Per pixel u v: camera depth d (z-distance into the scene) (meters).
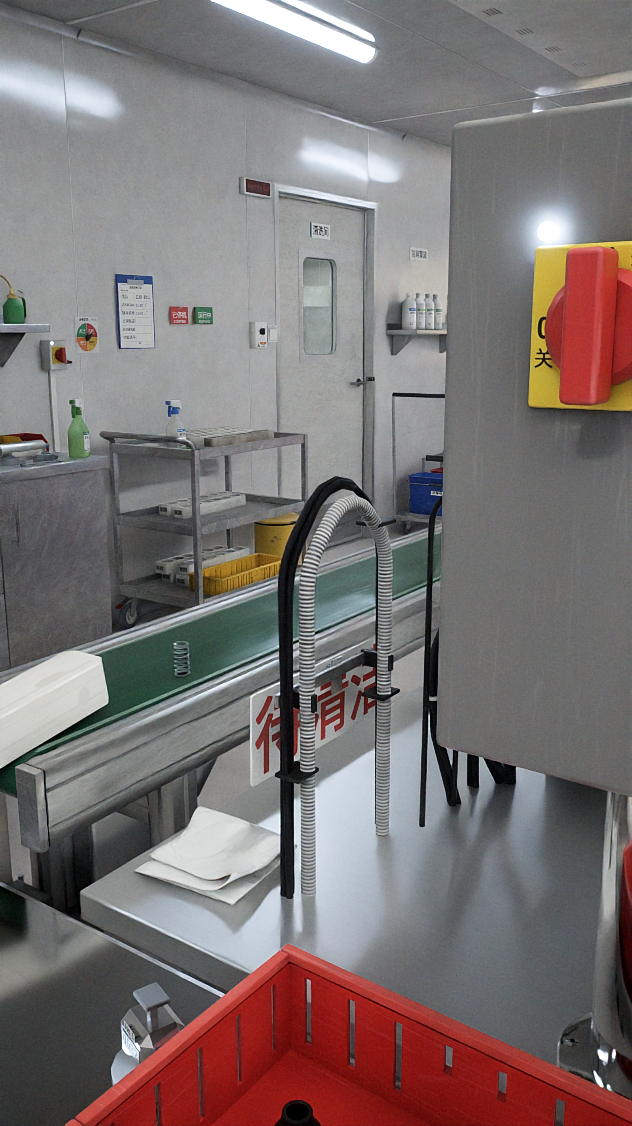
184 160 4.481
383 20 3.803
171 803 1.062
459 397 0.452
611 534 0.422
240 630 1.331
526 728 0.464
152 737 1.028
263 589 1.536
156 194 4.365
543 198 0.412
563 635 0.444
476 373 0.445
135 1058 0.650
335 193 5.478
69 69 3.895
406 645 1.459
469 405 0.450
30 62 3.742
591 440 0.420
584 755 0.449
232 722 1.128
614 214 0.396
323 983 0.649
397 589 1.539
